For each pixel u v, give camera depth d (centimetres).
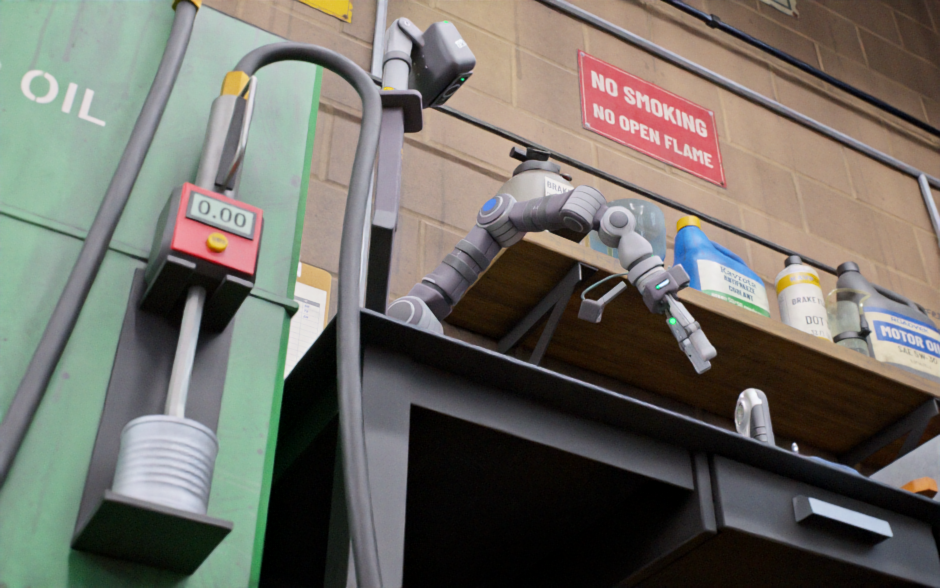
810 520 131.0
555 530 144.7
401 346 115.0
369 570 88.7
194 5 116.4
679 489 129.2
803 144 308.9
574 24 285.4
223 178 101.7
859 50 356.4
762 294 229.0
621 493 137.3
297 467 133.3
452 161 235.7
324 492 137.8
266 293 106.0
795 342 214.4
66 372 92.3
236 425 97.3
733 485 127.9
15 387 89.5
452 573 154.3
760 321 212.3
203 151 105.6
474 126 245.2
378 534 103.2
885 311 238.5
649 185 264.7
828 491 135.2
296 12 237.0
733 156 288.8
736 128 296.6
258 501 94.5
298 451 122.1
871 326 235.4
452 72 138.0
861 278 245.6
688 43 307.6
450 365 117.5
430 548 148.7
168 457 83.6
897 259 300.8
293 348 186.9
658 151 273.3
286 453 125.6
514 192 210.6
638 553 132.2
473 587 157.6
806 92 325.2
